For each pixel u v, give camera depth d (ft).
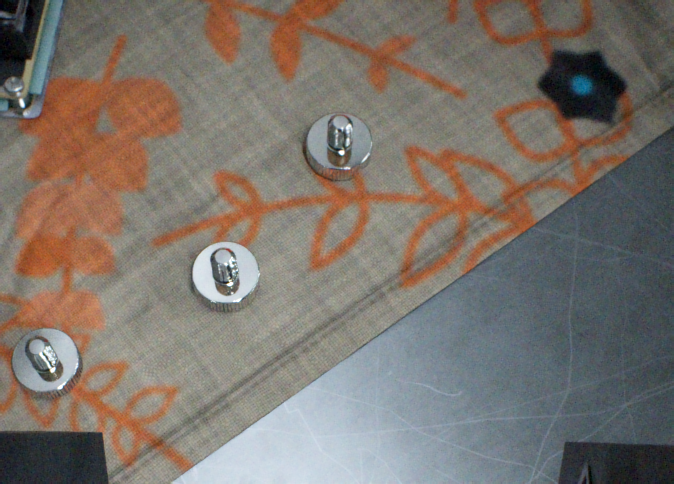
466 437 0.985
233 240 1.024
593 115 1.046
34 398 0.996
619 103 1.049
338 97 1.054
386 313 1.007
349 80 1.058
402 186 1.033
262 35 1.070
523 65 1.059
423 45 1.065
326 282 1.014
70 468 0.539
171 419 0.990
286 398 0.992
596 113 1.047
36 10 1.038
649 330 1.003
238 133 1.047
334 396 0.995
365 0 1.077
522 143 1.041
